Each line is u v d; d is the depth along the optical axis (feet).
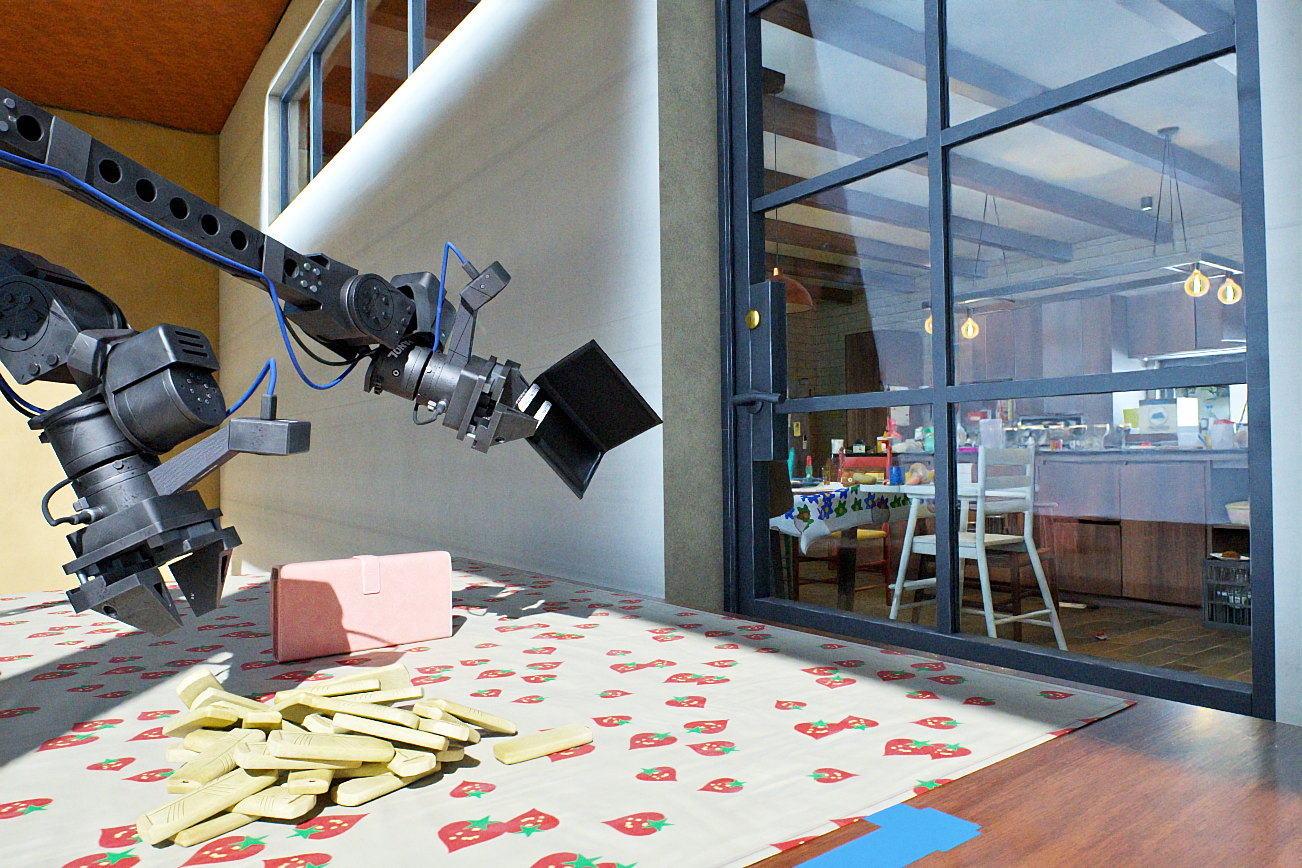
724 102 4.931
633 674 2.696
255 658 2.963
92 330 1.920
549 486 5.781
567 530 5.584
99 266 15.828
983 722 2.165
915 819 1.605
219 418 2.000
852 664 2.783
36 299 1.892
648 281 4.828
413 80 7.924
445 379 2.797
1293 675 2.316
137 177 1.962
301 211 11.434
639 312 4.901
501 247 6.384
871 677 2.618
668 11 4.801
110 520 1.862
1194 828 1.540
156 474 1.958
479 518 6.717
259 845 1.521
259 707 2.034
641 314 4.885
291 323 11.899
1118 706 2.275
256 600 4.185
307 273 2.424
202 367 2.025
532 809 1.671
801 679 2.608
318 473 10.715
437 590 3.237
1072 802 1.669
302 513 11.401
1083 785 1.753
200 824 1.541
